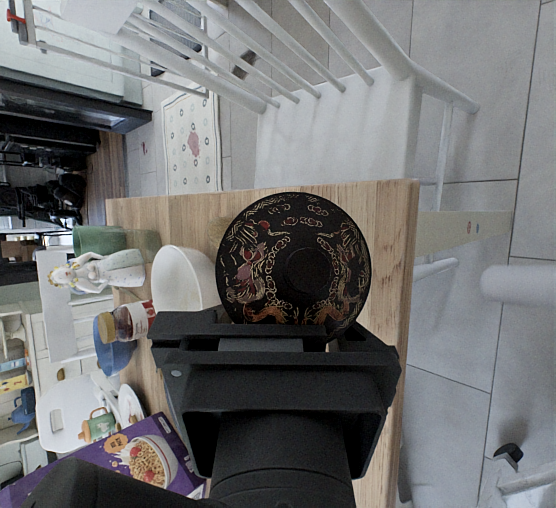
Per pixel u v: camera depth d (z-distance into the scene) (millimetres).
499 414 865
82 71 1943
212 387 127
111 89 2062
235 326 151
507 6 759
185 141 1893
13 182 4384
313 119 663
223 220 386
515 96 767
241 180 1560
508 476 712
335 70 1115
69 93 1801
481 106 818
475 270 869
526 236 782
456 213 450
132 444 598
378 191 270
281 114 727
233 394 124
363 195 281
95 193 3348
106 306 2240
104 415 1052
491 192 823
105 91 2039
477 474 923
